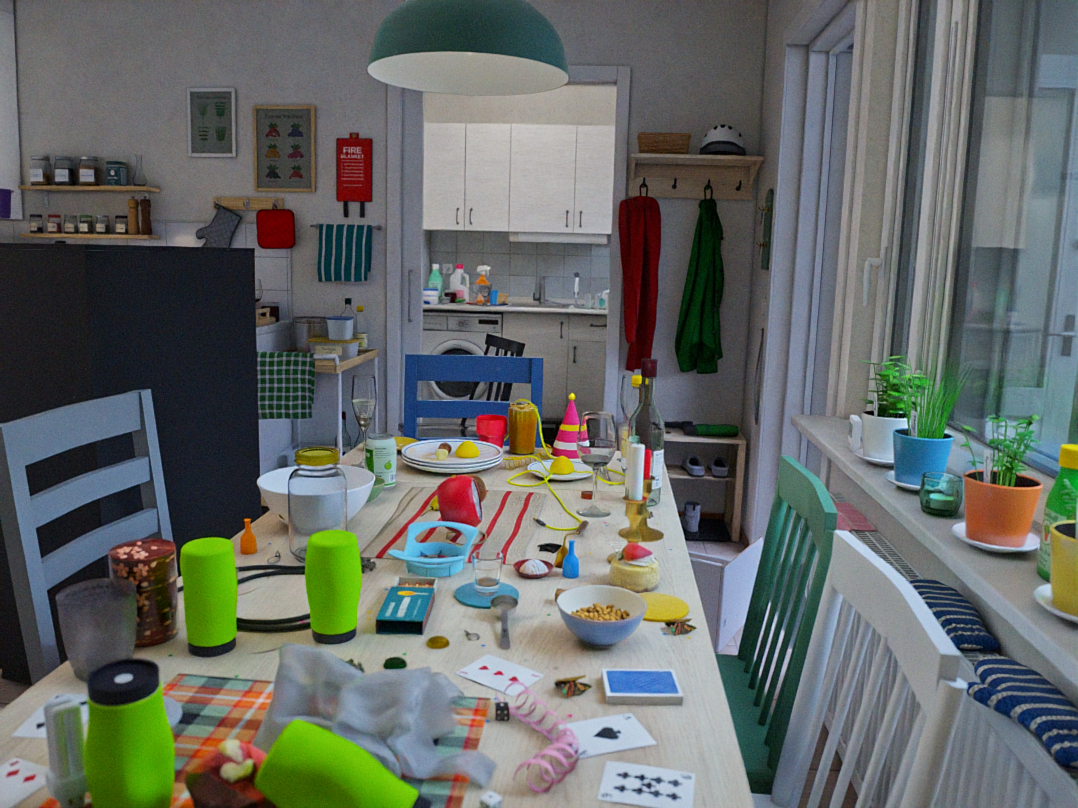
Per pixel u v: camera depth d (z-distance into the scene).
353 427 4.109
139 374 2.221
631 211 3.741
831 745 1.063
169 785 0.718
